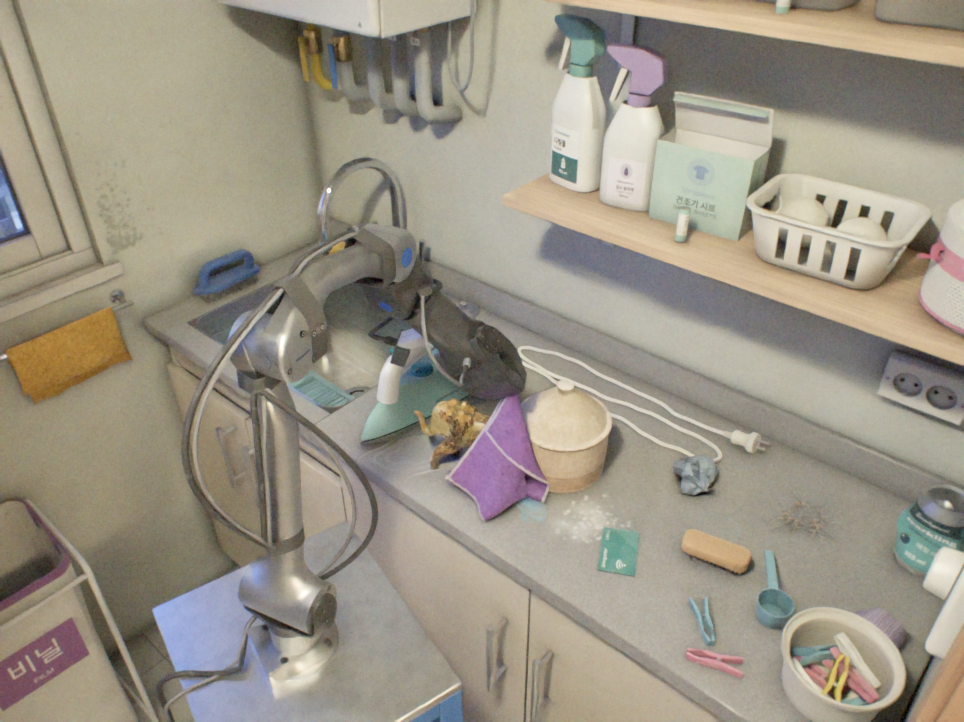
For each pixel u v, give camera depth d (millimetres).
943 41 779
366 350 1909
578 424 1222
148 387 1801
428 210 1725
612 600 1100
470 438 1262
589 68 1167
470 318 1123
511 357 1150
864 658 995
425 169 1672
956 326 902
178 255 1730
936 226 1053
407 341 1186
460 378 1096
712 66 1159
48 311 1558
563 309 1585
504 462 1215
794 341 1271
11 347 1530
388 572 1504
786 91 1104
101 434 1754
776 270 1041
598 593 1110
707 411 1434
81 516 1796
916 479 1221
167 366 1805
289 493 913
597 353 1557
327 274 877
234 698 1001
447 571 1343
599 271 1478
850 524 1208
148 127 1570
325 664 1035
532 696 1246
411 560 1415
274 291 828
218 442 1805
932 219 1052
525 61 1377
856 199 1058
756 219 1024
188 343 1636
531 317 1638
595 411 1248
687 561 1154
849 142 1079
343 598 1125
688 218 1087
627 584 1122
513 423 1198
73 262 1585
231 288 1804
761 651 1031
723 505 1244
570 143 1218
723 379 1399
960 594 492
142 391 1793
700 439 1368
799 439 1332
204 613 1107
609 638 1072
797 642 1011
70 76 1425
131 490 1874
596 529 1207
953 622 504
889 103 1025
